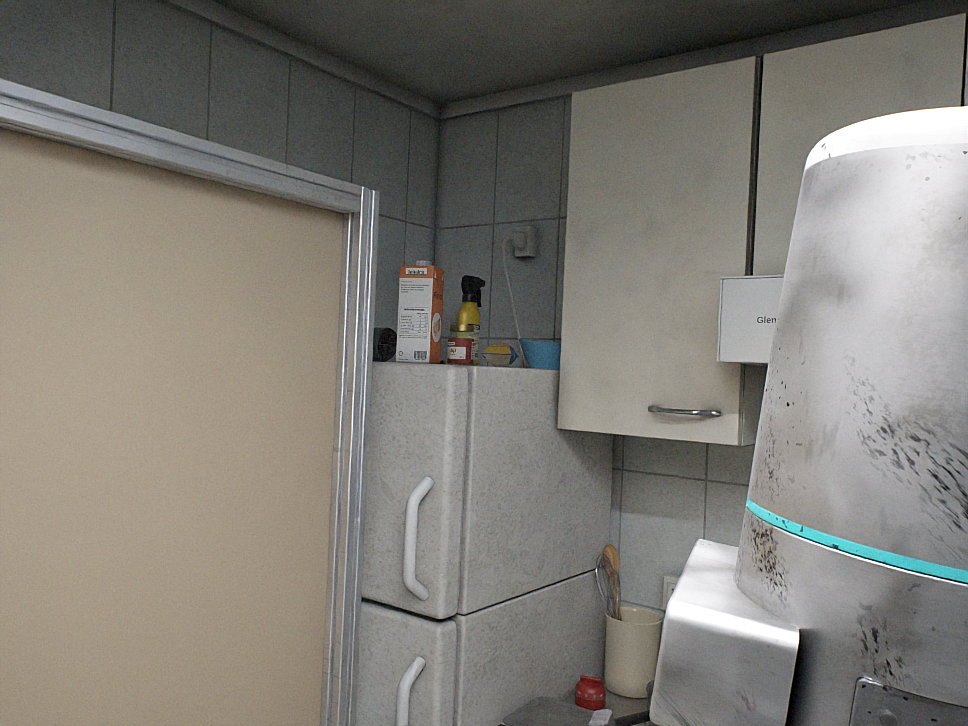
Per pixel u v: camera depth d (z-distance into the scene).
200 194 1.066
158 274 1.021
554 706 1.563
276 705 1.200
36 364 0.905
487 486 1.463
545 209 2.042
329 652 1.264
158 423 1.027
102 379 0.966
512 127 2.111
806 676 0.221
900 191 0.213
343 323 1.267
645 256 1.522
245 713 1.155
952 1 1.510
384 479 1.458
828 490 0.221
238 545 1.134
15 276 0.884
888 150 0.216
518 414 1.536
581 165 1.611
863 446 0.214
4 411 0.880
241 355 1.126
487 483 1.463
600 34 1.737
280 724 1.208
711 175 1.450
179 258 1.044
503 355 1.625
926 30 1.254
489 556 1.476
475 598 1.446
